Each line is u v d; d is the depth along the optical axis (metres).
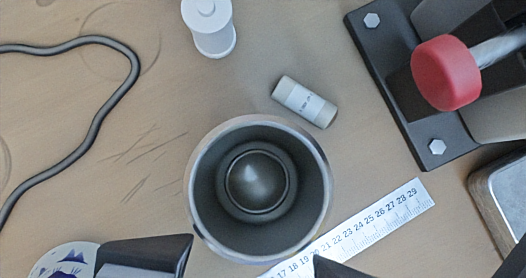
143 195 0.337
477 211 0.339
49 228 0.334
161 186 0.337
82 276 0.303
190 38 0.348
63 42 0.346
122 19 0.349
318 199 0.227
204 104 0.343
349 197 0.338
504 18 0.180
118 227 0.334
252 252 0.213
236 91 0.345
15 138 0.339
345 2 0.352
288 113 0.344
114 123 0.341
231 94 0.344
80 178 0.337
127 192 0.337
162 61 0.346
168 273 0.139
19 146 0.339
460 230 0.337
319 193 0.227
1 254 0.331
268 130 0.256
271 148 0.336
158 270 0.139
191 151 0.340
